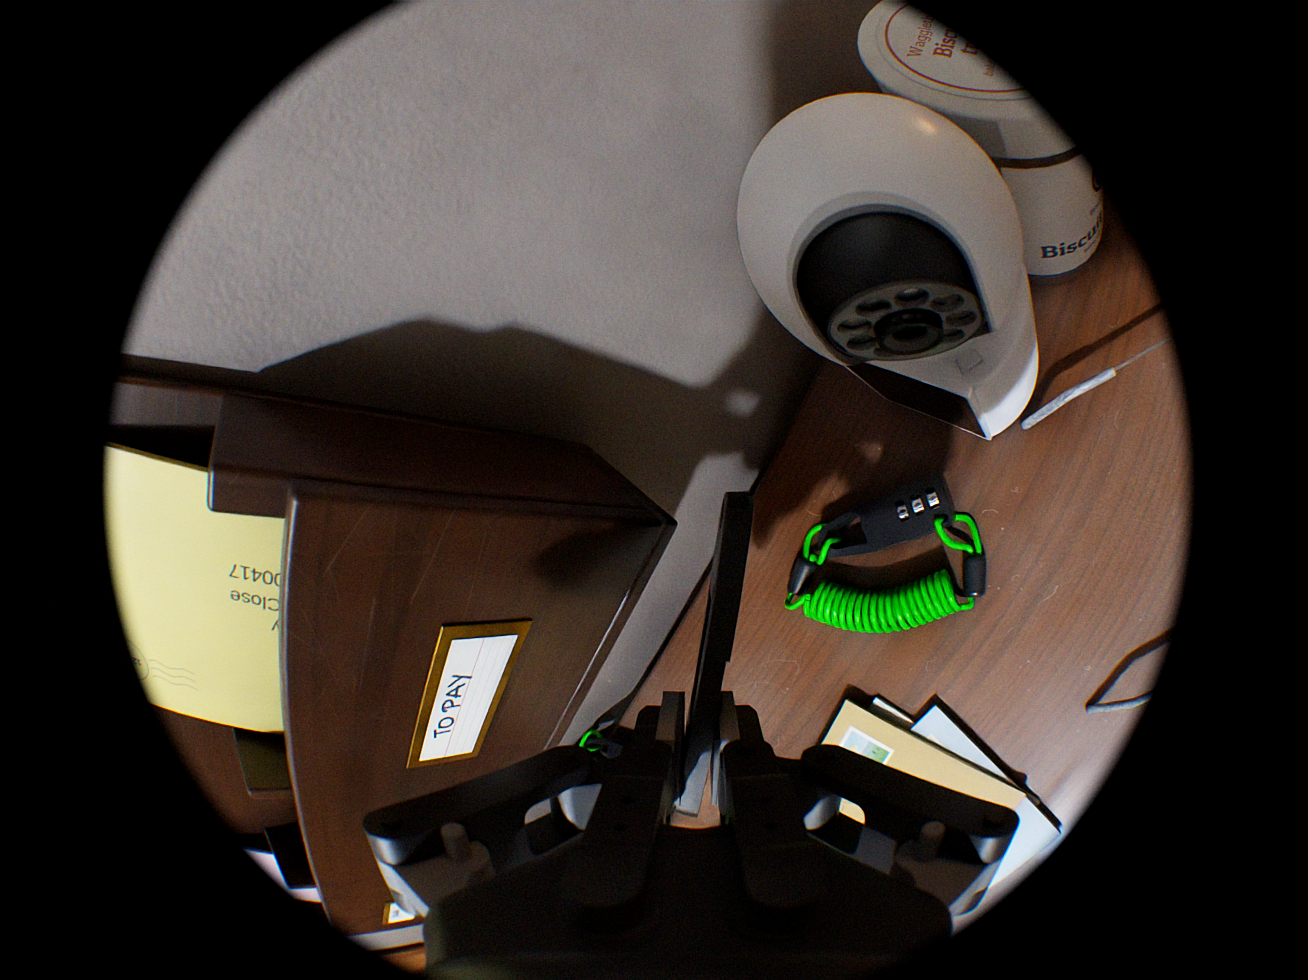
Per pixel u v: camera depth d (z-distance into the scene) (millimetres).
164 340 85
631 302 185
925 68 99
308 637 101
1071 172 94
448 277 138
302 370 122
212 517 100
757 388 260
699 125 157
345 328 125
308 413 116
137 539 86
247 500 84
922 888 57
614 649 305
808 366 280
